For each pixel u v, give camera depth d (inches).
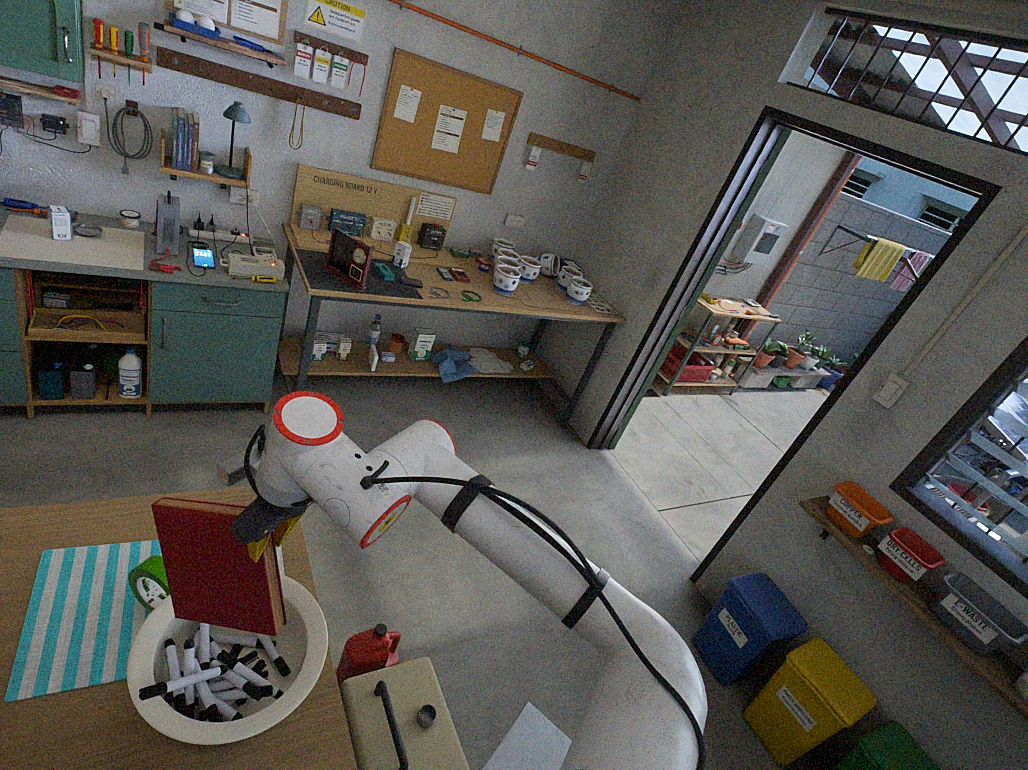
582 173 129.99
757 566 100.82
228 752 35.68
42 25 73.78
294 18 89.91
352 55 96.12
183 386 98.95
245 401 107.22
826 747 90.19
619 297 131.45
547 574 25.86
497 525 26.62
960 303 76.15
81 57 79.79
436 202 118.00
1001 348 72.42
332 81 96.49
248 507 28.74
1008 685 66.73
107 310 95.05
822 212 176.46
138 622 40.04
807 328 223.43
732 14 106.87
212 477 93.83
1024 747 69.95
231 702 36.66
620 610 25.34
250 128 96.24
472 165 118.00
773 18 99.78
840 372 240.74
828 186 173.42
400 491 25.46
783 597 92.86
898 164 84.41
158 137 91.18
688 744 20.80
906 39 113.03
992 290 73.28
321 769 36.63
